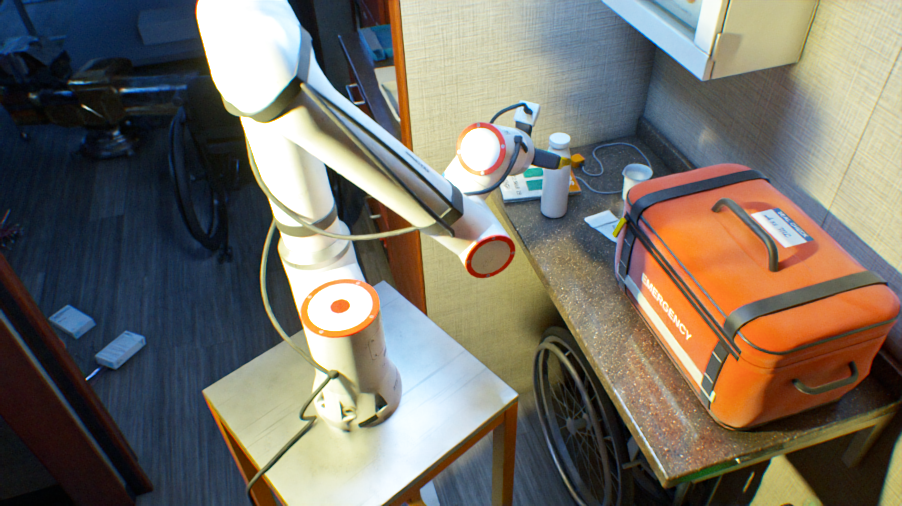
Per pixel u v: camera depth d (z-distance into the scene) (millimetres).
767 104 1222
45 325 1562
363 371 1002
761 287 959
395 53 1379
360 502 977
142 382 2367
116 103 3276
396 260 2331
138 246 2915
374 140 766
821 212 1154
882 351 1083
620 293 1266
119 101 3261
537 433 2165
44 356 1591
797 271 978
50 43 3255
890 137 990
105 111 3310
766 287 959
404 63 1359
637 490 2010
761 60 1098
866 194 1056
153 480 2084
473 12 1334
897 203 1005
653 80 1568
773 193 1117
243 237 2938
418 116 1450
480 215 944
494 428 1175
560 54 1459
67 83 3191
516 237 1422
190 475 2093
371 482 1000
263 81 703
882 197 1028
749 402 971
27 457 1880
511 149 1000
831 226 1141
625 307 1239
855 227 1092
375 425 1072
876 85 991
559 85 1511
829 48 1060
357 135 771
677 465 1000
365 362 992
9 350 1514
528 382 2250
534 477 2052
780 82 1178
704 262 1004
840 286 949
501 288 1898
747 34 1054
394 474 1009
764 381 934
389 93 1999
